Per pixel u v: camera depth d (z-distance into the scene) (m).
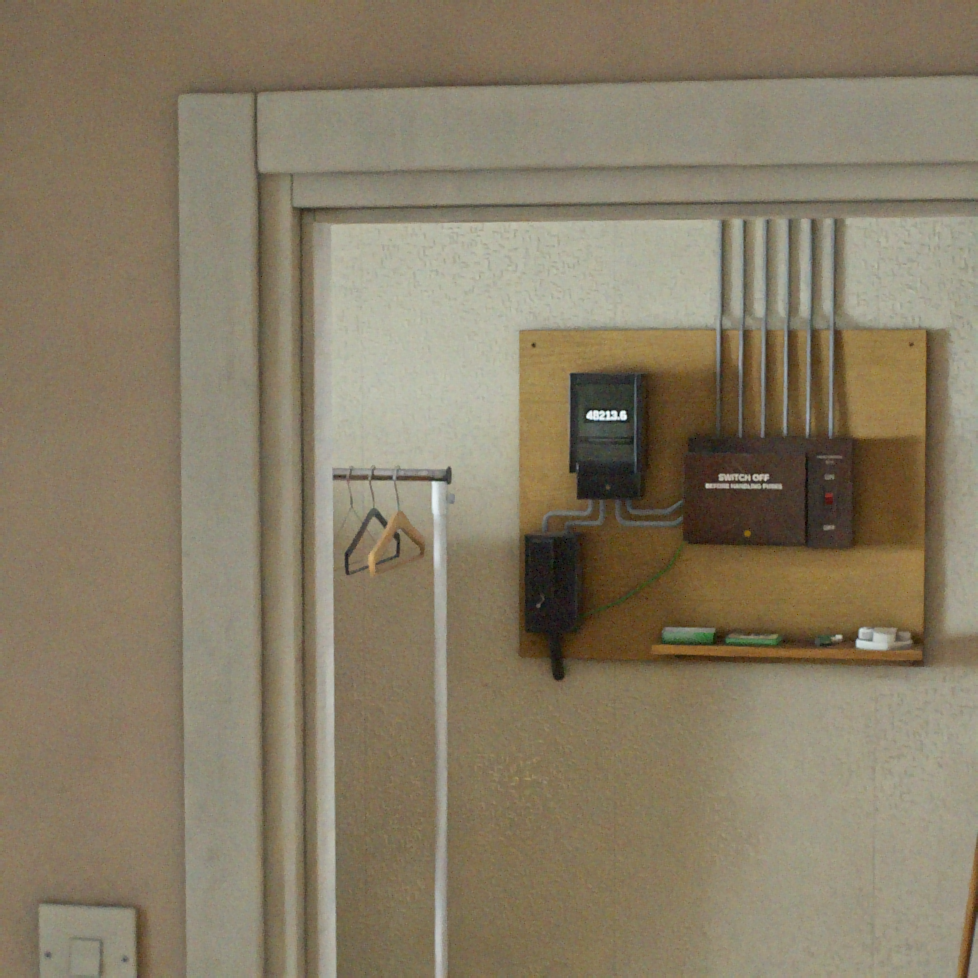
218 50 1.924
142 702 1.970
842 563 4.758
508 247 4.881
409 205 1.906
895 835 4.787
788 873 4.836
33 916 2.001
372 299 4.946
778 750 4.826
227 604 1.935
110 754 1.978
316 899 1.974
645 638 4.849
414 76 1.892
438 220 1.920
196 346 1.928
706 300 4.804
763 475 4.700
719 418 4.778
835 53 1.823
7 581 1.988
